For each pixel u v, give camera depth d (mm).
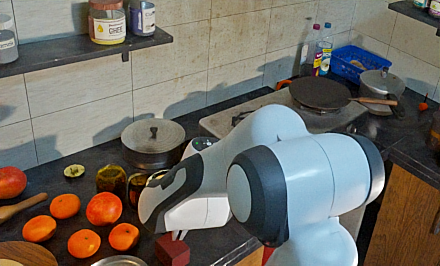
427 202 1721
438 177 1630
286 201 507
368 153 590
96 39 1207
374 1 2223
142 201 822
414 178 1731
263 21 1801
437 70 2098
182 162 739
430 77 2131
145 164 1374
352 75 2224
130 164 1392
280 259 561
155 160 1375
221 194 711
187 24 1521
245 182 507
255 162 512
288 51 2009
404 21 2143
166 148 1384
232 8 1645
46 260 1015
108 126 1453
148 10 1276
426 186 1704
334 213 564
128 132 1418
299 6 1934
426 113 2019
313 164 535
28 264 998
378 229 1927
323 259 532
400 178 1776
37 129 1276
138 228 1182
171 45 1507
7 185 1157
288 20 1918
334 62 2247
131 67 1425
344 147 577
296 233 533
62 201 1157
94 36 1205
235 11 1663
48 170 1309
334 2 2119
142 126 1455
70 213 1155
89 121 1392
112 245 1096
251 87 1918
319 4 2037
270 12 1810
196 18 1539
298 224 527
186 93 1650
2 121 1193
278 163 516
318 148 556
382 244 1935
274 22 1854
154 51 1466
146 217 810
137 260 1085
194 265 1113
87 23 1256
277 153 531
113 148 1443
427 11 1896
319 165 538
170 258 1064
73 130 1363
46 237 1082
